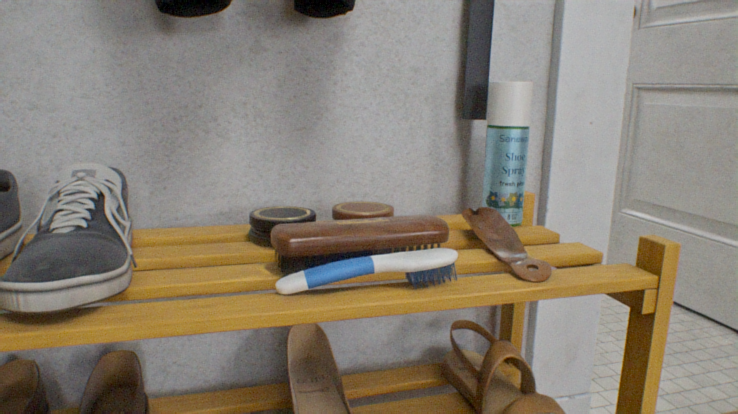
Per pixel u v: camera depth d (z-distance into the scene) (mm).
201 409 624
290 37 628
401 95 680
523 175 640
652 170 1800
